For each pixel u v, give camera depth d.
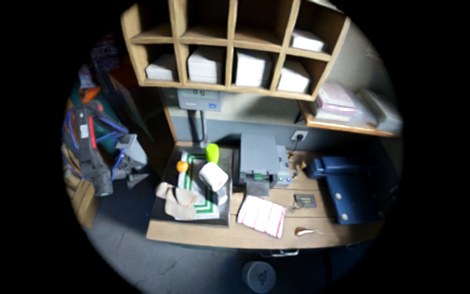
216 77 0.491
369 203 0.790
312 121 0.570
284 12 0.369
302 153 1.088
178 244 1.096
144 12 0.406
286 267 1.315
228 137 1.042
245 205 0.802
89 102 0.475
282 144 1.076
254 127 0.958
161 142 2.151
